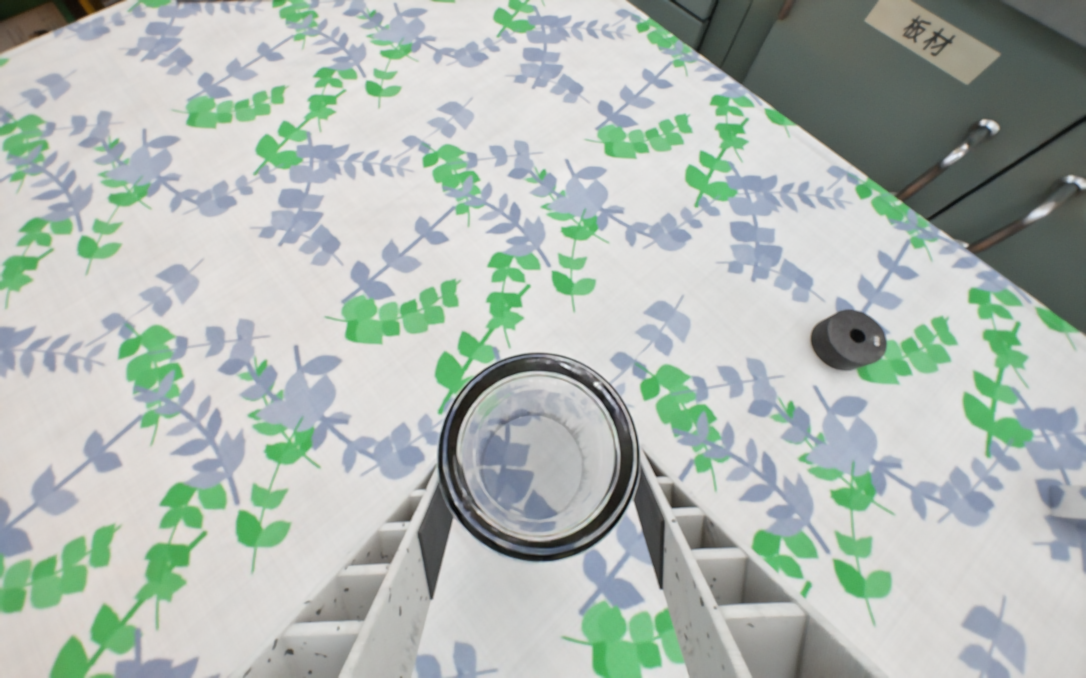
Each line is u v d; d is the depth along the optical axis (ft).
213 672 0.722
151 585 0.766
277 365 0.912
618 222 1.054
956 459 0.866
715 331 0.956
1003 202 1.303
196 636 0.740
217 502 0.815
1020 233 1.317
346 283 0.983
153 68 1.211
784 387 0.913
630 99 1.199
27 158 1.093
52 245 1.006
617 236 1.039
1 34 2.912
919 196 1.470
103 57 1.223
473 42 1.269
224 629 0.744
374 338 0.937
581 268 1.007
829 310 0.978
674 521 0.313
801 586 0.781
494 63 1.240
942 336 0.960
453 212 1.056
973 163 1.300
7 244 1.005
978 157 1.282
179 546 0.788
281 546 0.791
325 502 0.818
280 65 1.223
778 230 1.053
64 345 0.920
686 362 0.929
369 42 1.262
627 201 1.076
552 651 0.740
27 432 0.855
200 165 1.094
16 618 0.745
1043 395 0.916
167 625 0.745
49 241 1.009
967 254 1.037
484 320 0.956
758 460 0.859
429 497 0.367
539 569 0.784
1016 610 0.773
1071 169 1.147
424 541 0.335
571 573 0.783
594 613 0.761
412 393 0.895
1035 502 0.839
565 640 0.746
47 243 1.007
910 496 0.839
